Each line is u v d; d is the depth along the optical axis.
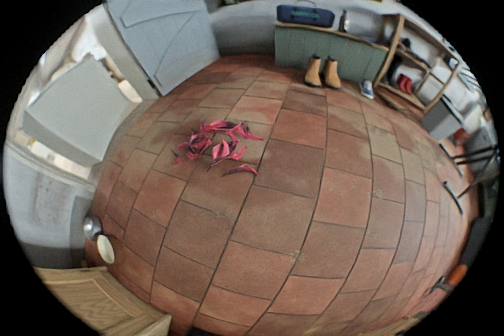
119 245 0.383
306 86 0.717
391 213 0.368
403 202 0.373
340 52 0.553
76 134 0.402
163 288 0.311
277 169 0.497
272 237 0.400
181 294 0.305
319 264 0.338
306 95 0.672
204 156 0.549
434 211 0.296
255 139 0.556
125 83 1.458
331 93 0.678
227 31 0.796
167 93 0.831
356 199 0.418
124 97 0.807
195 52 0.768
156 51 0.494
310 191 0.452
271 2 0.352
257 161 0.518
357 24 0.320
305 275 0.326
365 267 0.294
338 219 0.399
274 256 0.370
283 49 0.701
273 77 0.786
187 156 0.557
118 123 0.786
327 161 0.493
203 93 0.762
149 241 0.410
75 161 0.519
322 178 0.468
